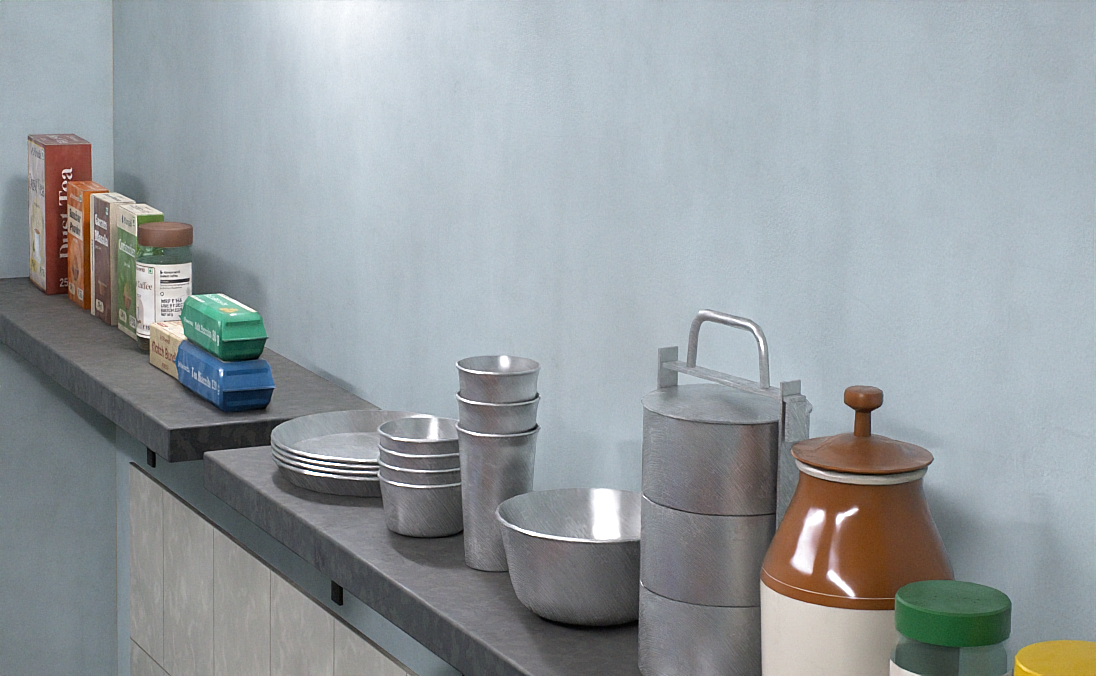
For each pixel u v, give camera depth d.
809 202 1.867
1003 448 1.668
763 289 1.931
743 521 1.709
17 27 3.346
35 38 3.359
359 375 2.672
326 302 2.747
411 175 2.524
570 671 1.800
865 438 1.600
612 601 1.872
